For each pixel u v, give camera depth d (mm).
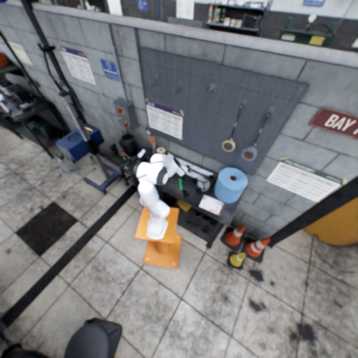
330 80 859
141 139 2145
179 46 1134
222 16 3294
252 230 2218
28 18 1730
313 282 1998
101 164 2423
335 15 2662
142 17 4212
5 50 2446
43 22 1656
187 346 1661
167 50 1196
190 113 1442
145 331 1726
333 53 804
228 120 1296
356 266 2105
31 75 2546
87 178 2769
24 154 3256
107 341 1395
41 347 1650
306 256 2172
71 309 1829
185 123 1548
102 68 1656
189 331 1728
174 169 1322
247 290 1945
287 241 2286
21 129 3363
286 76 941
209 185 1661
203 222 2231
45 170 3016
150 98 1567
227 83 1116
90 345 1367
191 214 2299
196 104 1350
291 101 995
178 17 3803
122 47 1374
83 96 2180
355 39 2713
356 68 790
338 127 969
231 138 1312
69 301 1872
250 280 2006
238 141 1378
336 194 1249
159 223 1386
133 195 2712
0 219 2449
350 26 2653
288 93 976
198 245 2246
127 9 4273
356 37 2694
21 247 2216
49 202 2624
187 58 1143
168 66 1256
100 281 1989
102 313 1811
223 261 2130
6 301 1868
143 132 2020
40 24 1697
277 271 2065
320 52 824
